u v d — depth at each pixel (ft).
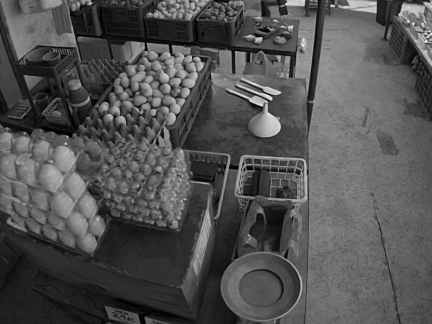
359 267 5.015
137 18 8.341
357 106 9.680
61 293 2.321
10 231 1.969
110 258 1.884
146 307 2.236
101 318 2.176
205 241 2.450
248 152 4.274
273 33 8.529
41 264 2.296
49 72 3.974
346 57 12.518
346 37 14.174
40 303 4.157
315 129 8.855
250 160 4.138
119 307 2.209
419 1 19.049
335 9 17.446
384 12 14.989
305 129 4.645
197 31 8.494
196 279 2.169
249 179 3.843
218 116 4.990
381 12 15.226
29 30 5.813
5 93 6.137
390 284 4.550
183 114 4.358
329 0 16.405
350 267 5.048
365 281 4.716
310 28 15.135
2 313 3.745
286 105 5.189
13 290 4.256
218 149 4.340
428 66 9.190
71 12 7.460
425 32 10.606
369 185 6.876
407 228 5.627
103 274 1.926
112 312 2.146
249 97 5.421
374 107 9.573
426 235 5.362
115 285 2.025
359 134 8.527
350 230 5.833
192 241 2.059
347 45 13.459
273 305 1.782
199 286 2.287
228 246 2.991
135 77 4.787
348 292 4.570
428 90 9.125
